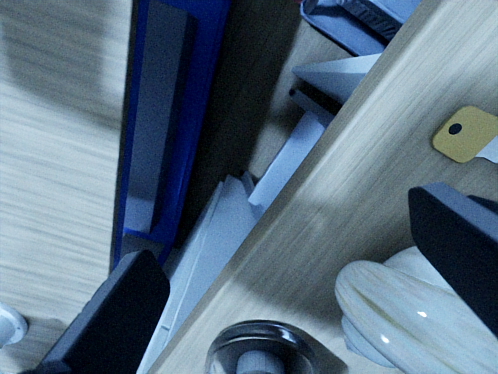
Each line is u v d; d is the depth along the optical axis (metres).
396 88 0.108
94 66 0.291
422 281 0.107
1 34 0.286
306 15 0.697
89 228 0.395
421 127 0.114
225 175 1.078
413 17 0.113
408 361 0.096
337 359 0.190
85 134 0.328
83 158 0.343
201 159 1.056
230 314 0.179
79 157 0.343
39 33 0.282
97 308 0.063
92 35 0.277
